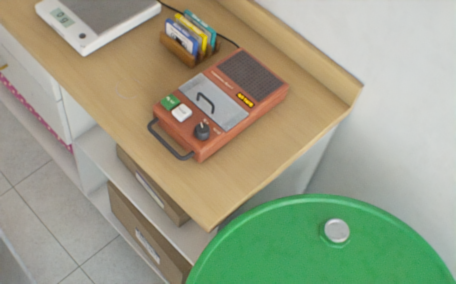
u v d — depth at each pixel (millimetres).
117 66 1169
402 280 1009
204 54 1194
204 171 1059
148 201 1483
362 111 1189
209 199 1030
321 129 1140
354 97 1149
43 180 2015
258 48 1238
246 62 1137
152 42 1214
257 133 1117
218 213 1018
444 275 1020
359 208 1077
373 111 1161
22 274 1307
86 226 1942
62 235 1915
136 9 1209
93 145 1553
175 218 1420
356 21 1034
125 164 1517
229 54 1146
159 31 1234
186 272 1569
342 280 997
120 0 1220
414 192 1218
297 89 1188
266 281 982
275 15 1207
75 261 1874
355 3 1005
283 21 1200
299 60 1212
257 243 1018
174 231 1447
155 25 1243
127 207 1635
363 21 1019
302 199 1064
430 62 955
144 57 1189
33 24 1212
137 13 1204
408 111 1078
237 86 1102
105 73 1156
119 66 1170
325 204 1074
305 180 1459
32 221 1928
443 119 1016
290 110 1156
